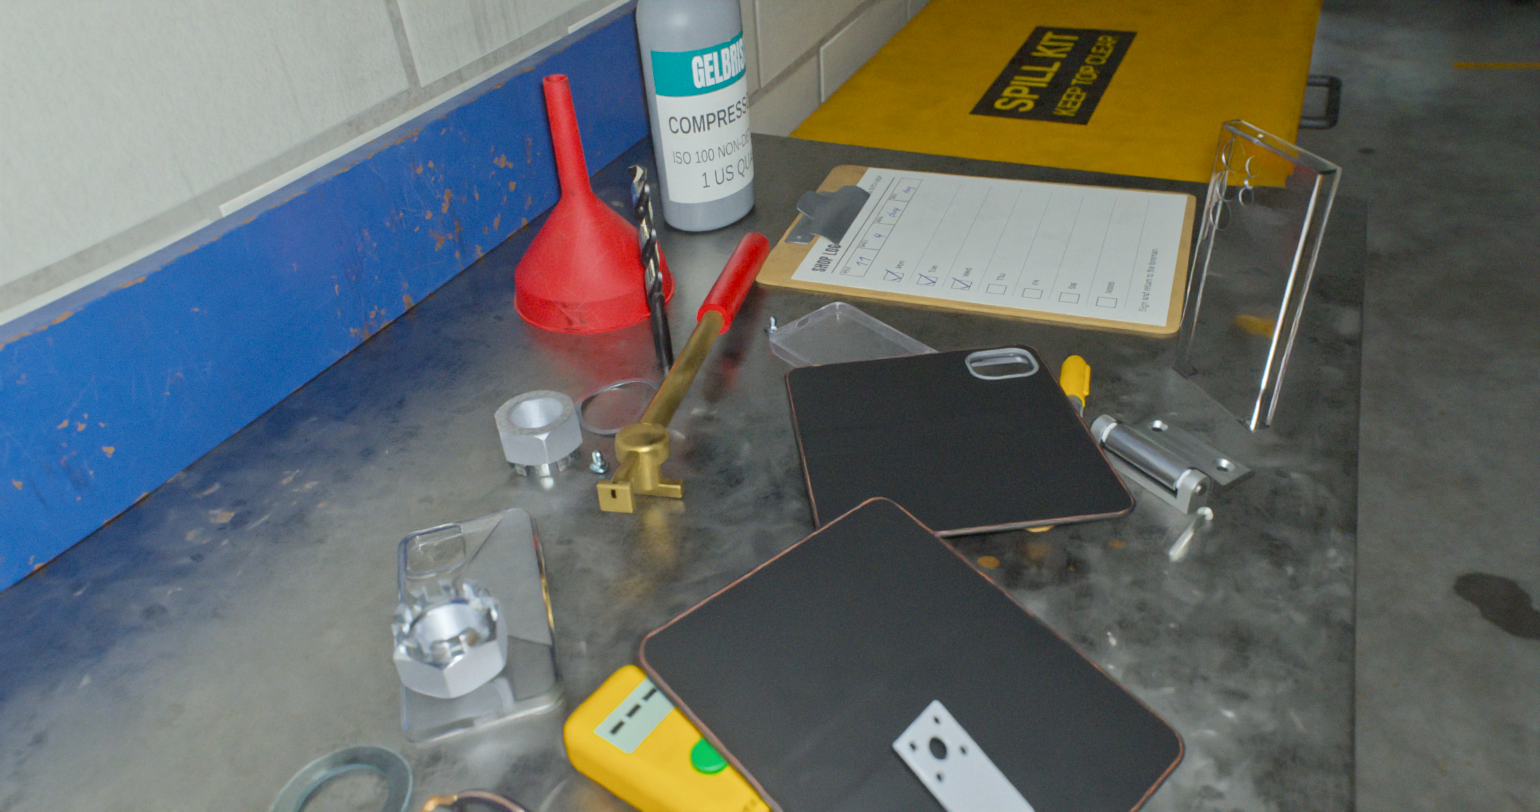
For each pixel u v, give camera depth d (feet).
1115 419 2.136
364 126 2.672
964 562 1.732
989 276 2.711
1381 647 5.497
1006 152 4.509
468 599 1.739
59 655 1.848
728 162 2.931
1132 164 4.342
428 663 1.636
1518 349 7.536
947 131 4.726
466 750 1.640
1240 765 1.559
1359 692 5.282
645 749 1.496
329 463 2.232
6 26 1.951
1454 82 11.438
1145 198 3.018
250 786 1.615
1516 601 5.719
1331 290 2.596
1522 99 10.942
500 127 2.916
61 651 1.855
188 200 2.286
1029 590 1.847
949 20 5.990
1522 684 5.305
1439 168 9.862
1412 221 9.098
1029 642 1.630
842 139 4.715
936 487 1.898
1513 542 6.060
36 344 1.932
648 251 2.314
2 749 1.706
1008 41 5.650
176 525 2.098
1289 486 2.036
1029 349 2.295
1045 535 1.956
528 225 3.099
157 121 2.196
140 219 2.200
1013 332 2.518
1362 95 11.349
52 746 1.701
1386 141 10.402
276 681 1.771
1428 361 7.474
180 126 2.240
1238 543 1.919
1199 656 1.719
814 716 1.460
